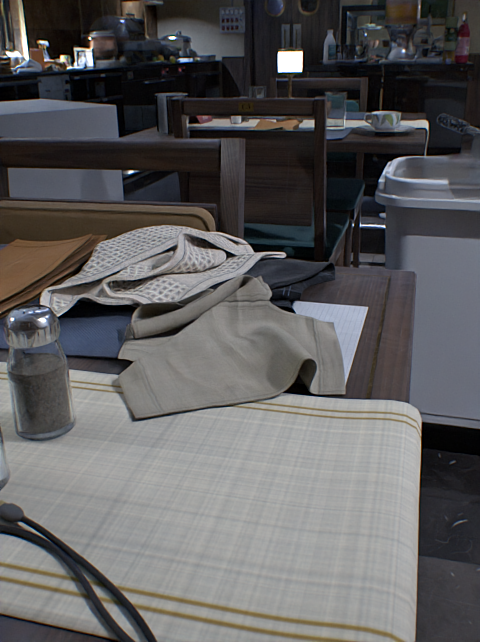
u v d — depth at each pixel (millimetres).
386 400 479
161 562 337
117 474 409
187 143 934
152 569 332
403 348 574
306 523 362
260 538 353
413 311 660
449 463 1704
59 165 997
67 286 695
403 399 491
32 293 693
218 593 317
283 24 8185
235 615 304
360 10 5427
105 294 686
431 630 1215
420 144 1803
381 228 3923
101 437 449
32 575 329
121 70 5839
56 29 6253
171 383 510
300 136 1755
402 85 3985
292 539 351
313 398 492
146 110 6417
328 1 7959
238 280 608
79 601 313
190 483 399
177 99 1758
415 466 414
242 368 531
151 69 6450
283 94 8496
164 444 439
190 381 516
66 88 4955
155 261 731
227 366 535
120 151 962
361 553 336
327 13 8011
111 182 1903
